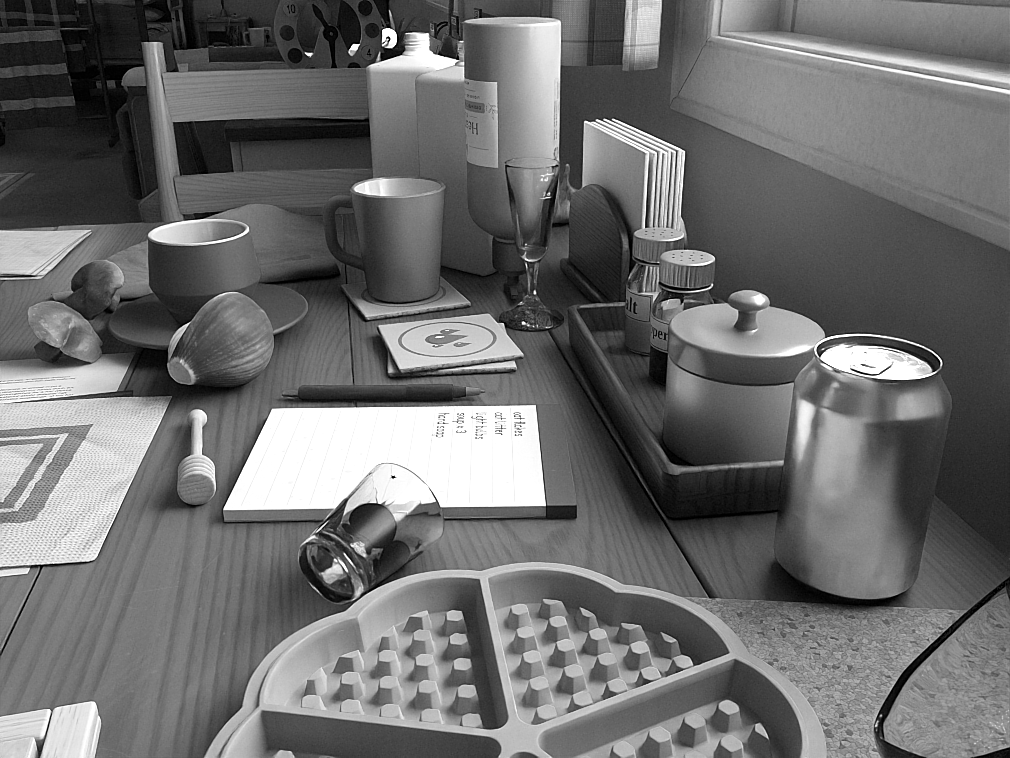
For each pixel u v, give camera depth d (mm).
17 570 478
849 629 426
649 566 475
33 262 949
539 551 488
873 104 696
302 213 1830
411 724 350
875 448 405
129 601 454
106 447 593
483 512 515
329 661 405
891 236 707
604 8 992
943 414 406
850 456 410
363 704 383
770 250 908
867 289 744
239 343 643
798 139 804
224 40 7961
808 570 442
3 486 550
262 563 481
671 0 1121
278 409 628
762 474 506
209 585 465
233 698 394
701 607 414
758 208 928
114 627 436
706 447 539
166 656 418
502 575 435
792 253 864
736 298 536
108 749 369
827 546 431
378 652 411
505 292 866
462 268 924
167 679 404
